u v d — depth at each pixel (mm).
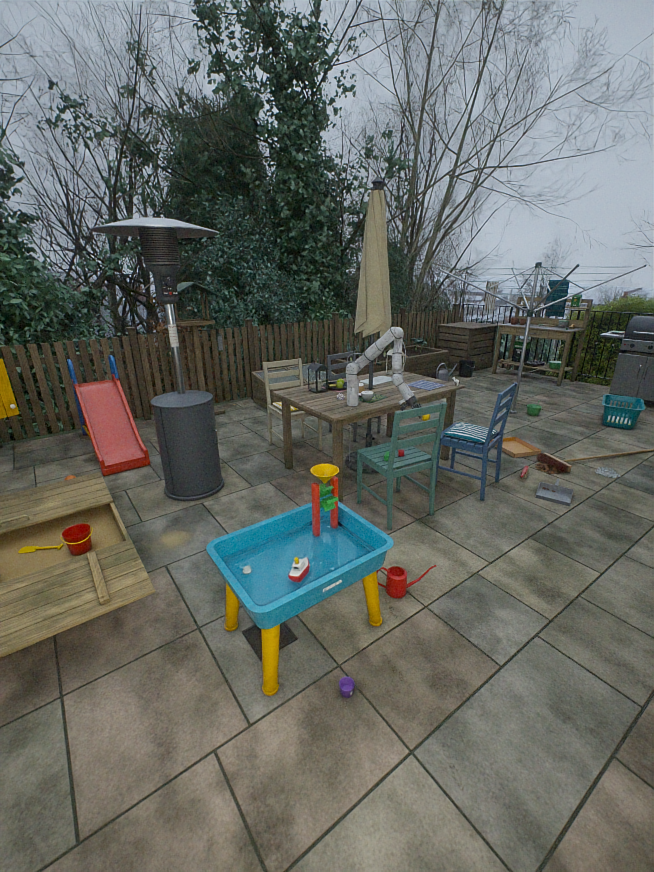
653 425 4795
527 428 4737
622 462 3871
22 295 6335
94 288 8350
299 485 3494
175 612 2187
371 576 1970
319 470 2114
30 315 6371
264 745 1568
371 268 3165
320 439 4137
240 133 9673
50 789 1447
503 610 2182
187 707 1708
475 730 1614
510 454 4032
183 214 9895
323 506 2098
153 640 2021
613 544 2707
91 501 2810
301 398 3357
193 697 1748
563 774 1475
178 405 3007
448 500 3243
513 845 1296
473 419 5045
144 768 1502
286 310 8303
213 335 5316
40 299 6311
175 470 3188
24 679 1838
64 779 1474
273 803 1398
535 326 6755
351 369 3040
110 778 1474
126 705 1720
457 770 1486
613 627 2077
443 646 1975
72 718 1674
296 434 4617
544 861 1265
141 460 3838
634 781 1456
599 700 1726
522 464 3846
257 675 1839
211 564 2546
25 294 6429
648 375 5327
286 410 3582
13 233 6898
